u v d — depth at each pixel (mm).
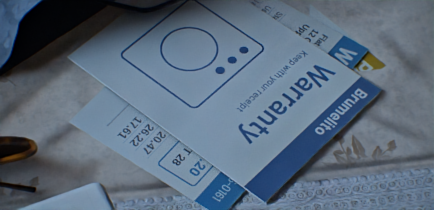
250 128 928
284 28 994
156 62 965
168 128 925
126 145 916
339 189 902
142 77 955
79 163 906
